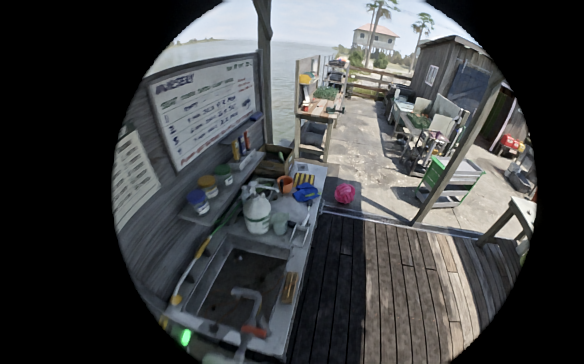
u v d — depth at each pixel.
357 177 3.266
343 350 1.384
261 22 1.200
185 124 0.732
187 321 0.707
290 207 1.318
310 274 1.864
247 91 1.176
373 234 2.351
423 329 1.546
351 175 3.291
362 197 2.872
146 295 0.600
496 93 1.338
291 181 1.431
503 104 5.298
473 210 2.965
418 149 3.410
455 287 1.890
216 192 0.883
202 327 0.704
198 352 0.376
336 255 2.065
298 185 1.488
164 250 0.733
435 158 2.510
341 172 3.325
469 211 2.931
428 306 1.718
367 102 7.385
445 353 1.364
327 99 3.656
